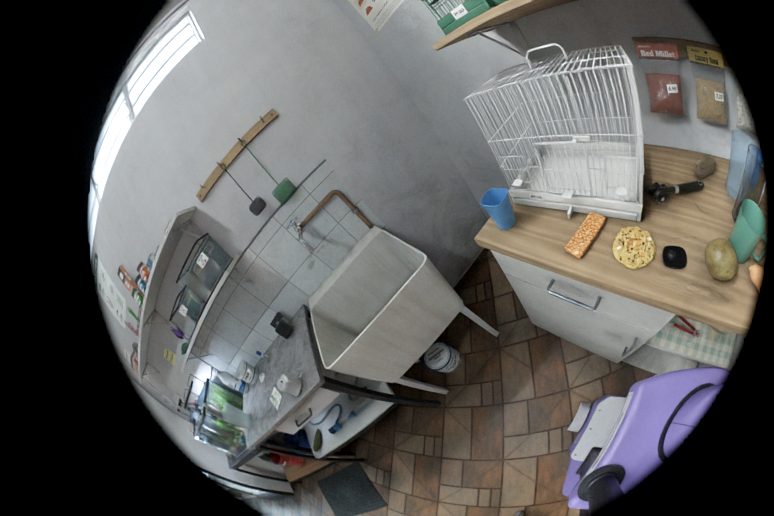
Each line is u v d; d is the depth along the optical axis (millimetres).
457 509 294
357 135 970
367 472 645
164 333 371
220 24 347
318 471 607
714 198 149
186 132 455
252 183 727
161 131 341
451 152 1258
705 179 184
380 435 899
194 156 515
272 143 748
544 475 326
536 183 583
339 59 816
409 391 1117
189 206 536
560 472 296
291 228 864
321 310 882
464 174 1351
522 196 543
